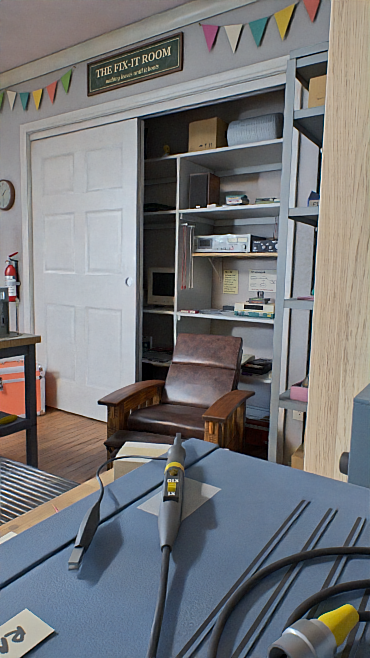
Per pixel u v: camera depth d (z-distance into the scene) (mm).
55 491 831
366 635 152
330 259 514
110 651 143
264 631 153
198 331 3218
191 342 2647
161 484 259
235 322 3238
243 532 211
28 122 3147
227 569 184
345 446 524
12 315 3457
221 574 181
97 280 2949
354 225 496
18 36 2665
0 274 3494
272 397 1775
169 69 2448
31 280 3304
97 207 2889
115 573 180
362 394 372
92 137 2857
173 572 182
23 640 146
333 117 498
